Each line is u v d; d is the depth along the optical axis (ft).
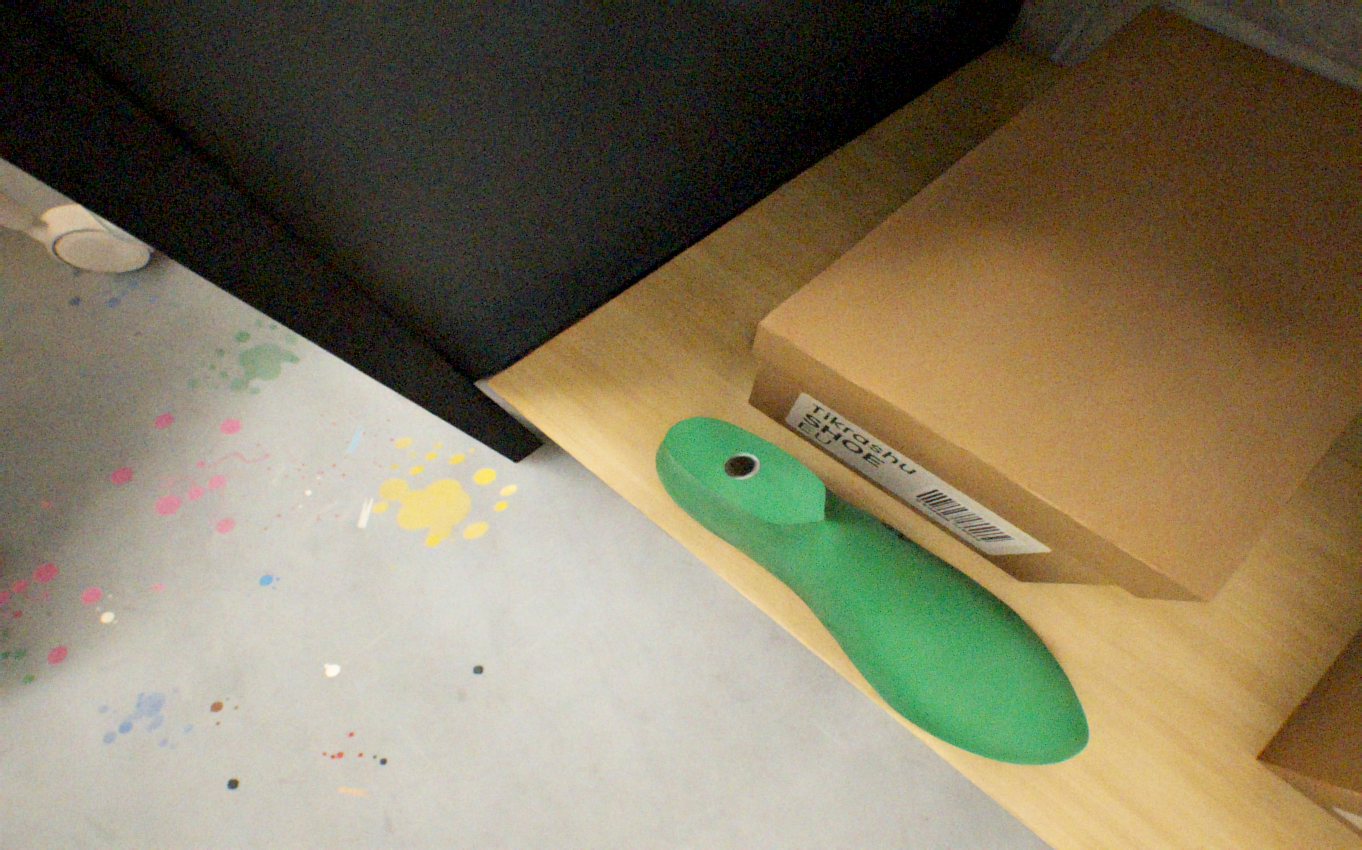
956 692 0.863
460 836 1.389
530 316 1.306
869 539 0.811
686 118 1.109
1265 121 0.912
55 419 1.748
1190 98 0.928
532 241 1.099
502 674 1.513
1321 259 0.822
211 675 1.506
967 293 0.797
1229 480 0.707
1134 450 0.719
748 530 0.856
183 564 1.603
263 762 1.439
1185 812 0.919
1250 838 0.908
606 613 1.568
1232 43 0.972
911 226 0.835
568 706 1.489
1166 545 0.679
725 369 1.182
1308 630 1.016
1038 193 0.858
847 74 1.376
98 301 1.891
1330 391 0.750
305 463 1.707
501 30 0.728
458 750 1.452
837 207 1.328
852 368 0.755
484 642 1.540
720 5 0.936
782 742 1.464
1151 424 0.732
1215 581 0.665
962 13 1.490
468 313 1.147
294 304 0.726
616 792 1.423
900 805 1.419
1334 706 0.927
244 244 0.620
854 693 1.505
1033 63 1.494
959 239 0.828
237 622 1.552
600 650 1.536
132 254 1.868
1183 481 0.706
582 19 0.791
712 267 1.268
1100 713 0.967
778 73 1.190
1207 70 0.950
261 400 1.775
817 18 1.130
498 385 1.165
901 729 1.477
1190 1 1.295
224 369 1.811
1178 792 0.928
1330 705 0.933
